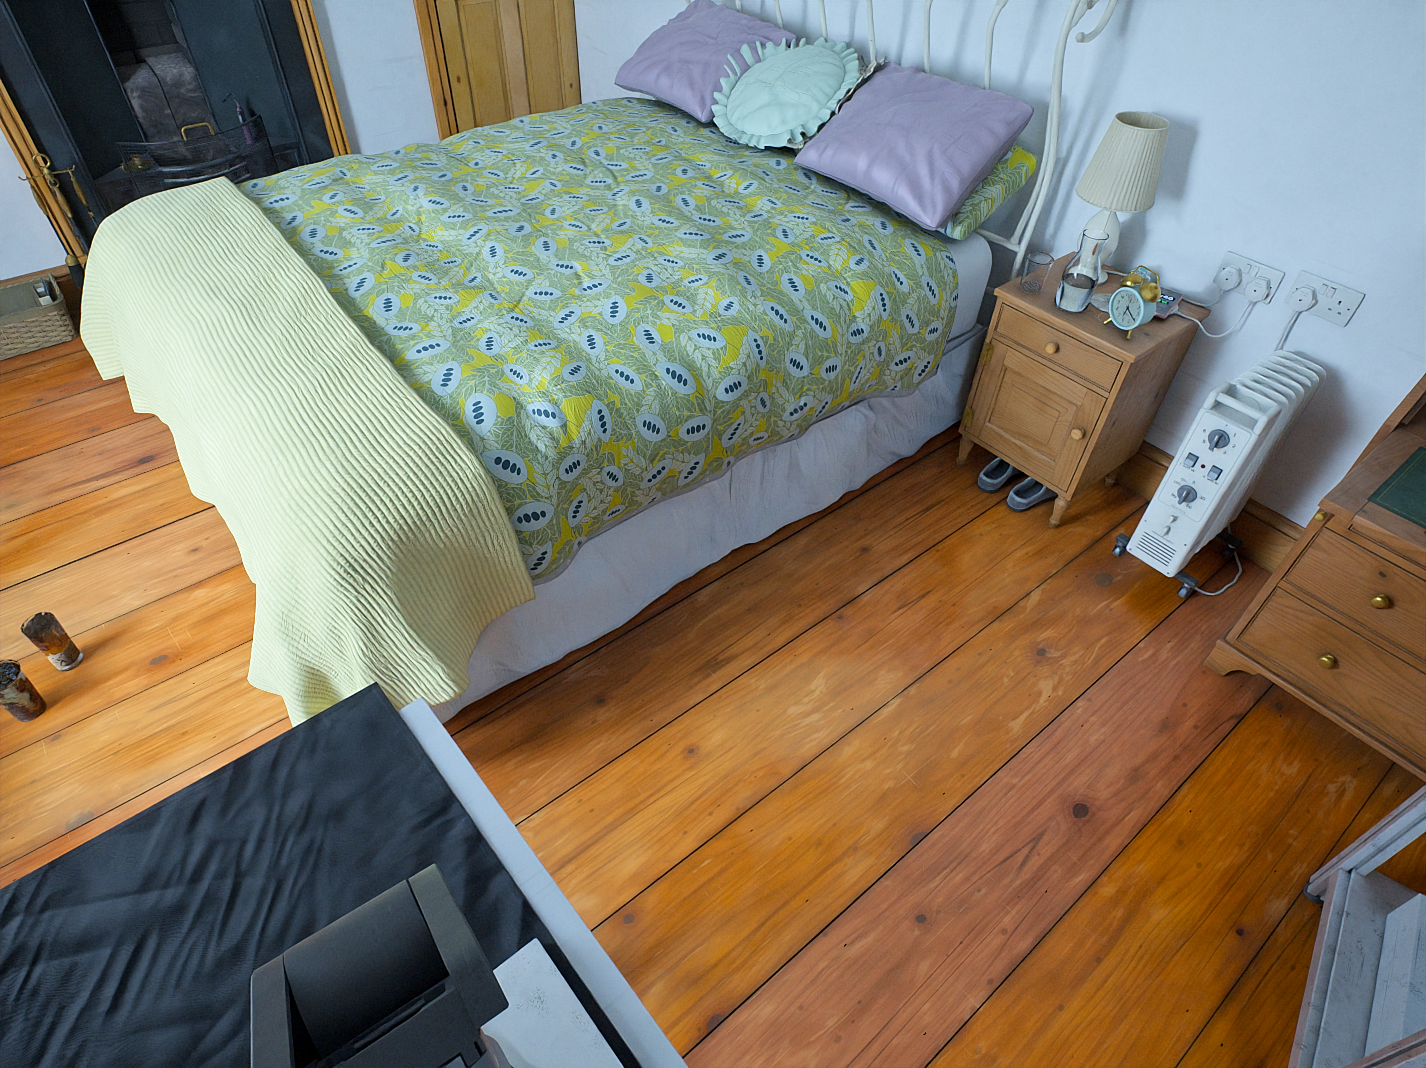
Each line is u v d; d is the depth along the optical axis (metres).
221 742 1.922
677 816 1.823
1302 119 1.898
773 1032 1.532
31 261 3.070
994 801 1.868
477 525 1.592
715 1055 1.504
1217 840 1.816
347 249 2.043
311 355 1.684
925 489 2.609
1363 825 1.850
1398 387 1.977
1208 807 1.871
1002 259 2.655
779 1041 1.522
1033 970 1.619
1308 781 1.923
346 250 2.040
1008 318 2.281
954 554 2.411
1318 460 2.184
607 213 2.192
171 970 0.746
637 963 1.609
